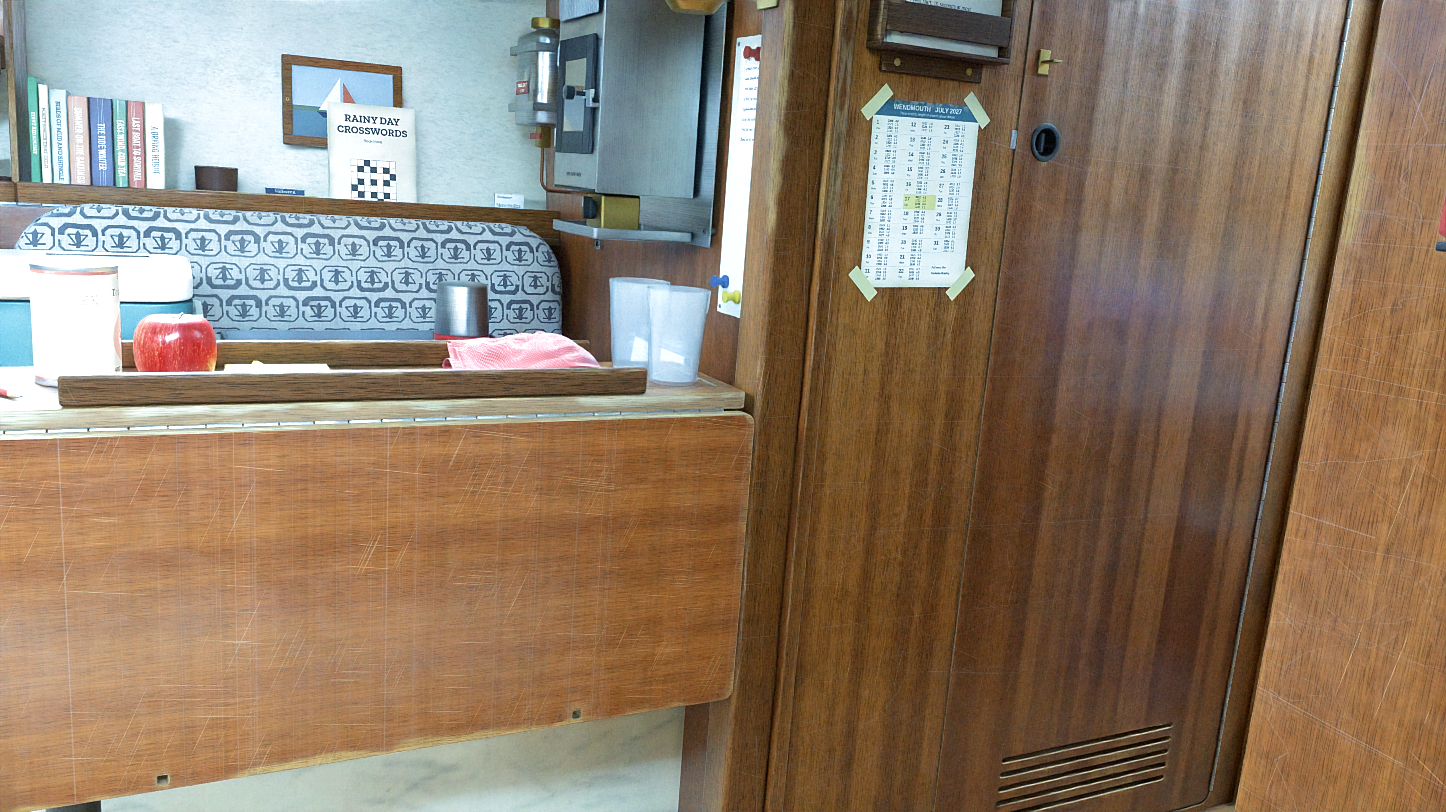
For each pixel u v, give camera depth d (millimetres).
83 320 1016
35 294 1009
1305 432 717
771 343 1239
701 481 1215
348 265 1764
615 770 1553
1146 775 1709
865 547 1371
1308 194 1591
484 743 1454
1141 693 1662
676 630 1242
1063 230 1404
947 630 1461
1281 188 1563
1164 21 1404
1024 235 1378
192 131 1893
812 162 1213
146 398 976
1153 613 1636
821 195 1226
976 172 1325
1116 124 1405
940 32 1228
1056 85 1350
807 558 1336
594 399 1159
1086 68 1365
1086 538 1540
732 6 1399
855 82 1227
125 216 1630
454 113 2031
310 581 1050
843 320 1286
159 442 966
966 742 1521
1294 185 1574
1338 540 699
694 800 1563
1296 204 1584
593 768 1536
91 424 956
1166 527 1608
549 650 1177
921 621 1438
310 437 1022
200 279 1671
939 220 1315
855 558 1368
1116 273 1459
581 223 1584
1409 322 656
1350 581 693
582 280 1912
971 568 1457
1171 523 1611
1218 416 1607
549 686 1186
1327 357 702
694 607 1246
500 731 1172
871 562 1381
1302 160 1570
